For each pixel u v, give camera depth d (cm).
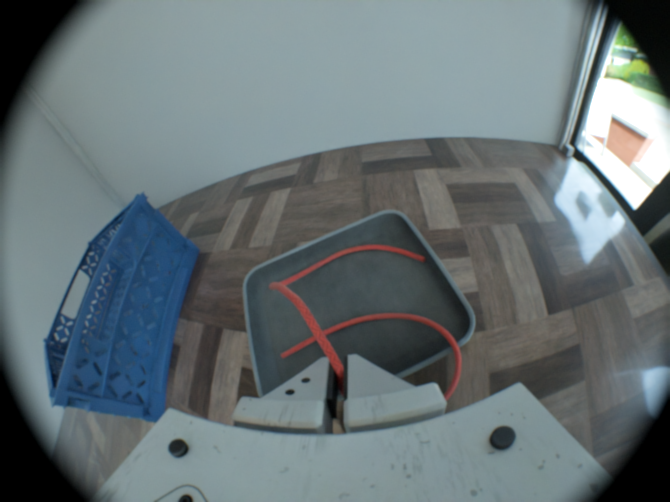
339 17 15.9
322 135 32.0
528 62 14.0
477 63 17.7
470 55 17.1
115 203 42.6
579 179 17.3
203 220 32.7
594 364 6.8
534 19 8.4
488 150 25.3
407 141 30.6
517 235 16.7
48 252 18.6
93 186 32.9
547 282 13.0
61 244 22.7
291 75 23.5
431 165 25.7
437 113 26.3
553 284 12.6
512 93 19.4
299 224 25.0
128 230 15.8
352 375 7.2
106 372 8.9
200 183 40.9
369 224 20.6
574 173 18.2
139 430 11.6
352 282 18.4
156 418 12.0
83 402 5.3
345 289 18.2
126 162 33.1
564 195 17.0
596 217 13.4
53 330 11.7
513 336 12.0
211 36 16.0
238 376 15.7
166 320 19.7
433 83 22.4
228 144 33.2
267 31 17.2
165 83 20.5
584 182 16.7
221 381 15.6
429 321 13.9
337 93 25.9
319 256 20.7
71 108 15.1
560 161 20.4
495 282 15.0
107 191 38.4
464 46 16.2
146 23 10.2
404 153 28.7
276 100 26.8
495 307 13.9
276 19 15.7
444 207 21.1
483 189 21.2
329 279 19.1
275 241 24.4
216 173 38.7
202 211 34.8
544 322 11.3
